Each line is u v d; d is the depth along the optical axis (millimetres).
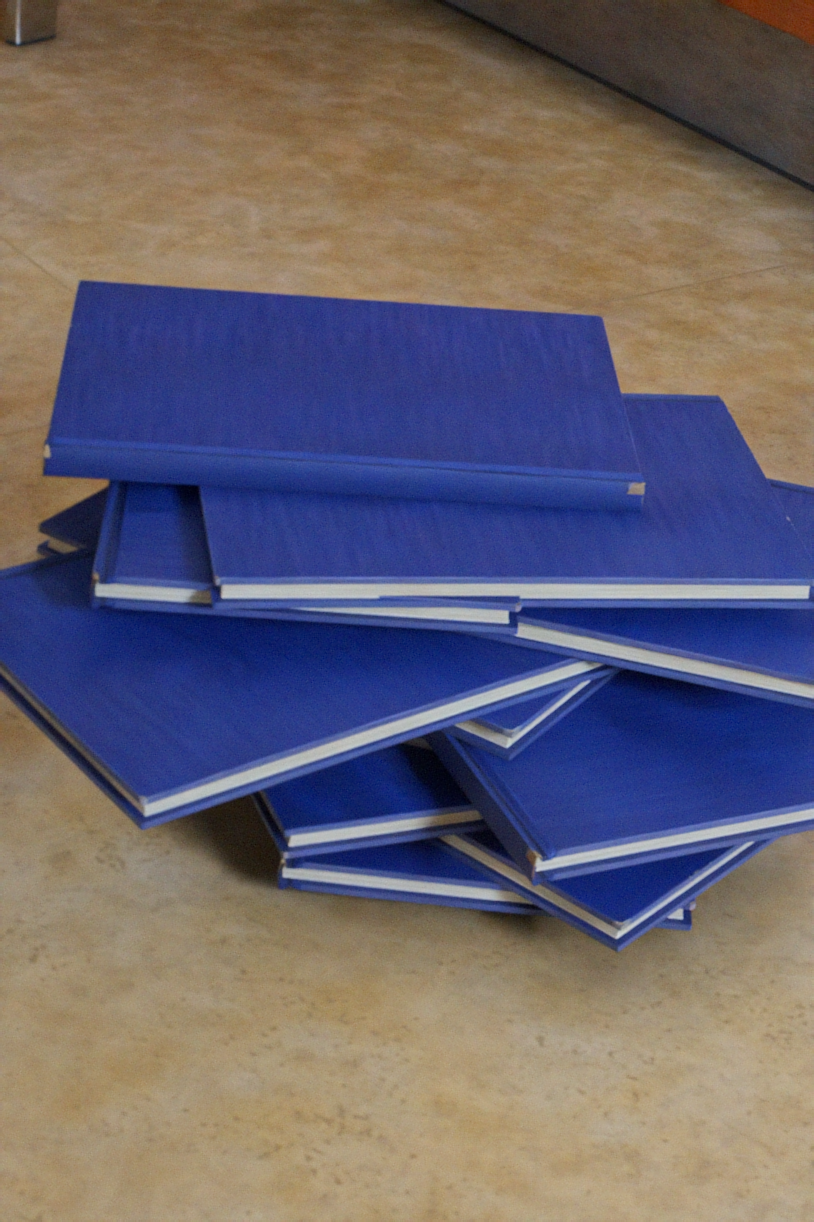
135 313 868
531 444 830
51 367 1095
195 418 807
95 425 792
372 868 787
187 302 883
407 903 810
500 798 765
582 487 816
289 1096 720
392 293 1224
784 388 1204
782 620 818
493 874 792
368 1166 700
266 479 794
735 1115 748
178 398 818
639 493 821
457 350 884
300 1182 689
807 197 1436
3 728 852
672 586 796
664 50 1503
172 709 733
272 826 774
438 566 773
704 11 1471
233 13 1564
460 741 788
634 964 804
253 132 1385
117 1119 697
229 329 869
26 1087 700
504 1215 694
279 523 780
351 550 773
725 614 815
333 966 775
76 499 997
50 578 785
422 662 780
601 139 1464
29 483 1002
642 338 1226
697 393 1182
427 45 1565
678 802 776
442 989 775
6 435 1034
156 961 761
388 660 777
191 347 852
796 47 1426
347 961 779
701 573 797
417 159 1388
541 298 1248
